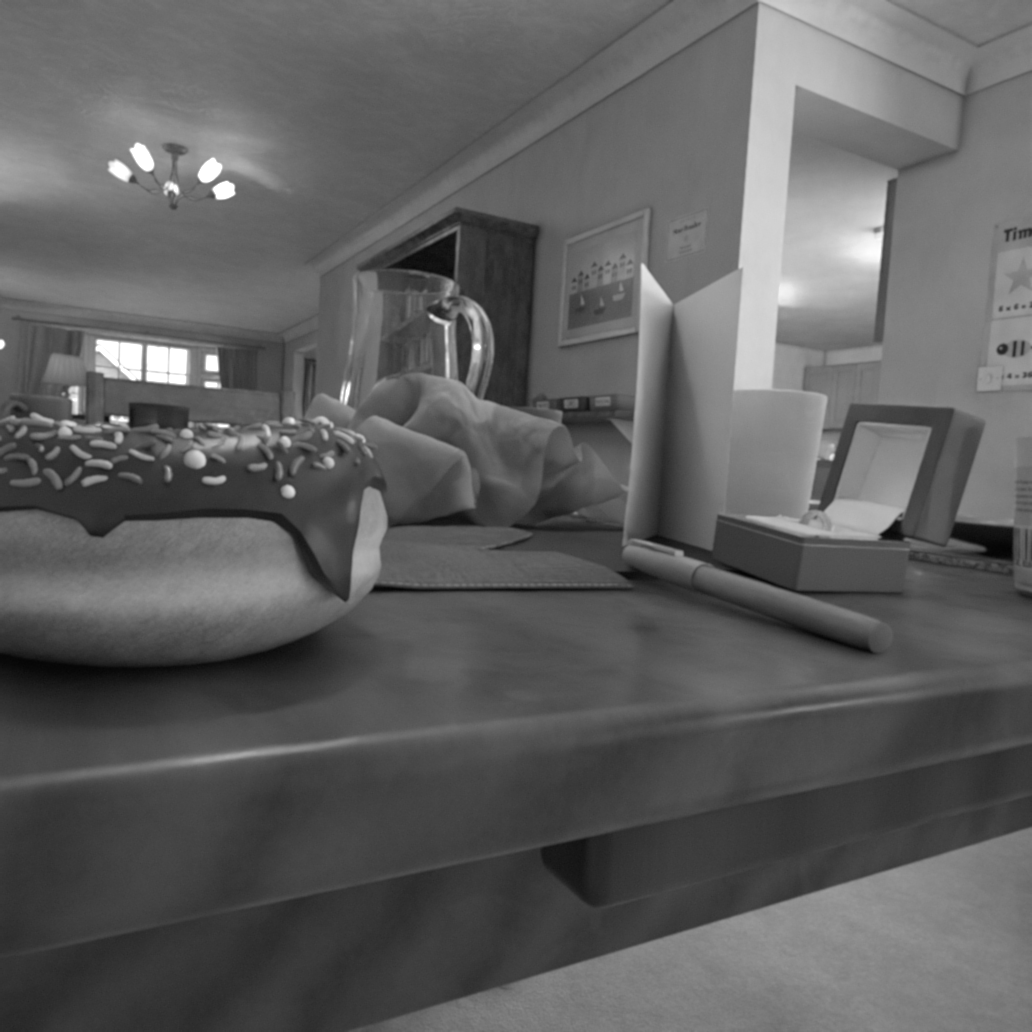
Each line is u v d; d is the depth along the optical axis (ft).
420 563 0.945
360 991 0.729
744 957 4.415
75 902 0.341
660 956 4.378
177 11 9.548
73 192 16.812
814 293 21.807
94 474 0.466
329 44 10.107
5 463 0.462
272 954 0.686
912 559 1.652
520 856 0.801
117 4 9.473
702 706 0.519
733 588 0.872
